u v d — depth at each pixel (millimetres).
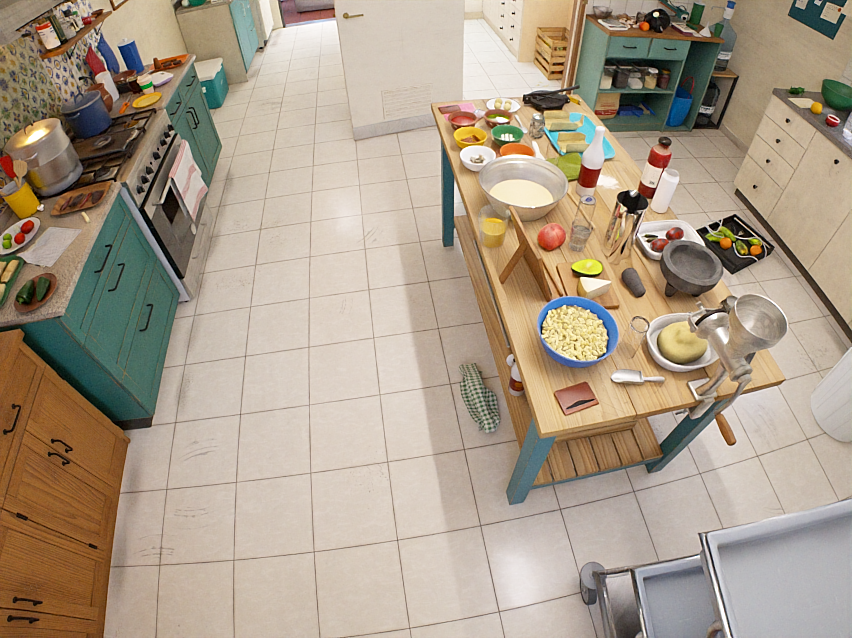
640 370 1248
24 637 1128
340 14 2856
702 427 1583
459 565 1745
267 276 2733
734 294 2610
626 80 3400
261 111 4095
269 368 2328
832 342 2374
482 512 1877
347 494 1929
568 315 1281
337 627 1597
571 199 1720
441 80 3490
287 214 3097
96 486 1692
